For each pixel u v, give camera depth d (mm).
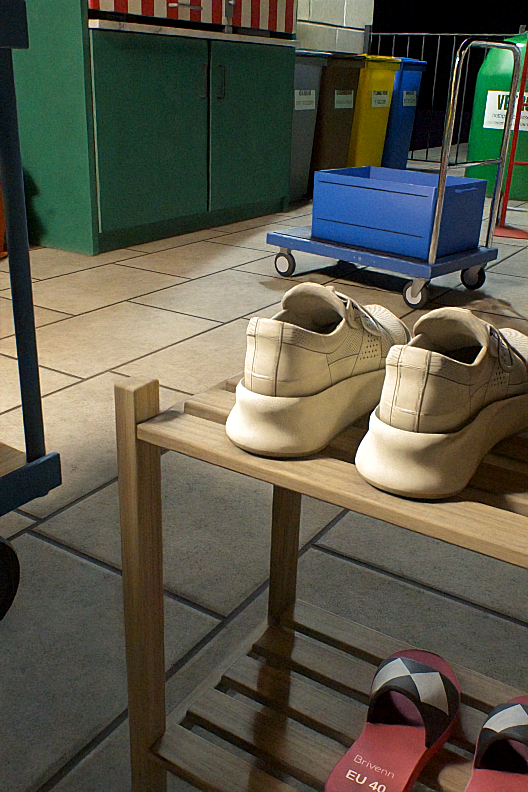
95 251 3287
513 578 1259
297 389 576
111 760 901
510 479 568
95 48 3013
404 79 5749
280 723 804
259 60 3934
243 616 1148
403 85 5764
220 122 3783
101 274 3010
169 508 1423
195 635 1105
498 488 554
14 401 1848
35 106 3194
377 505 531
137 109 3284
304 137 4768
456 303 2801
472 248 2874
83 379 1994
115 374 2034
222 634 1109
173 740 779
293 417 578
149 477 666
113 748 917
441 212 2553
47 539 1316
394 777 717
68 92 3078
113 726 947
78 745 919
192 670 1041
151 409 646
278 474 568
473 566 1287
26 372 980
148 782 789
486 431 579
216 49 3629
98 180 3193
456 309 567
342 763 729
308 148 4851
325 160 5094
